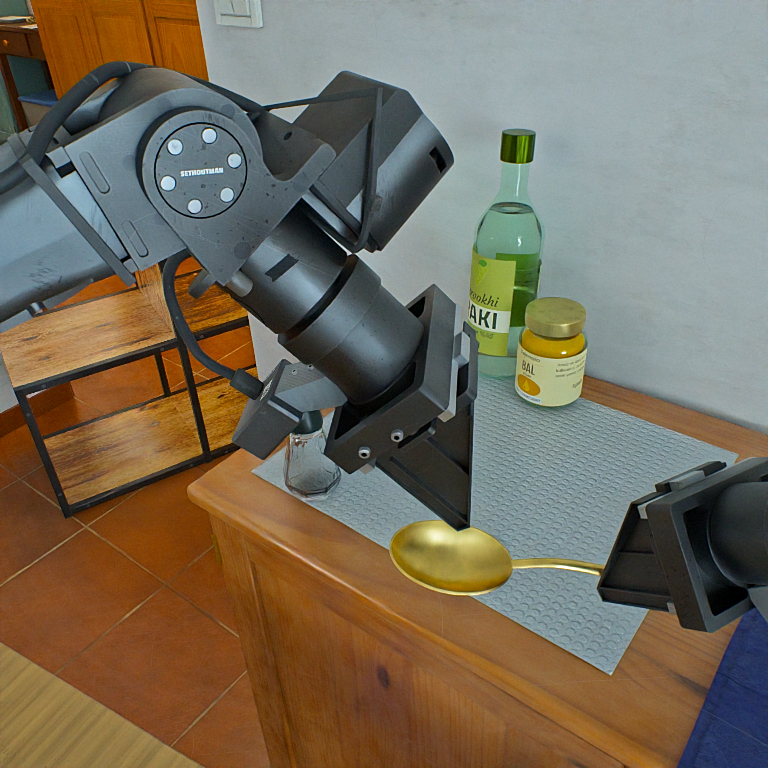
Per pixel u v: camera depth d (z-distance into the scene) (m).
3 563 1.804
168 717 1.445
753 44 0.635
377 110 0.314
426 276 0.997
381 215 0.343
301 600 0.749
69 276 0.285
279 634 0.826
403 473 0.409
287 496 0.729
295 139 0.318
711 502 0.401
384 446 0.362
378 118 0.316
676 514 0.388
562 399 0.813
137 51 3.248
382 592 0.624
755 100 0.654
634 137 0.736
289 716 0.934
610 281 0.829
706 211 0.727
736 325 0.763
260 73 1.006
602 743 0.514
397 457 0.402
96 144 0.267
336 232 0.354
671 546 0.392
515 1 0.744
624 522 0.435
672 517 0.387
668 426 0.798
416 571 0.469
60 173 0.282
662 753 0.500
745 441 0.771
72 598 1.704
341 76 0.356
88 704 0.640
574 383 0.808
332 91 0.353
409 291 1.030
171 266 0.360
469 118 0.840
